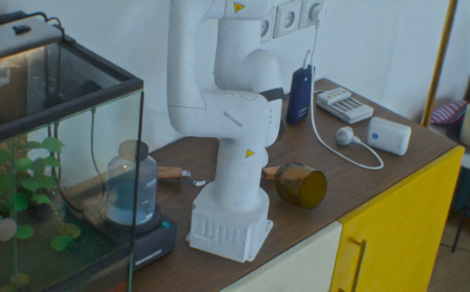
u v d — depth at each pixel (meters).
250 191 1.619
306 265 1.723
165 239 1.596
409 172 1.957
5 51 1.280
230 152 1.579
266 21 2.023
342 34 2.293
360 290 1.968
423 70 2.724
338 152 1.995
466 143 2.599
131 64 1.760
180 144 1.948
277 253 1.662
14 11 1.493
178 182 1.823
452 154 2.048
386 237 1.953
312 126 2.081
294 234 1.718
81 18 1.612
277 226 1.733
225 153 1.586
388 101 2.635
